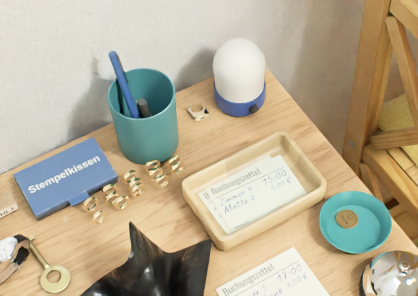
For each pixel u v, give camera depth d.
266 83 1.138
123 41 1.043
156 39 1.072
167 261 0.983
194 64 1.148
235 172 1.049
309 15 1.204
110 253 0.997
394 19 1.051
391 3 1.042
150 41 1.068
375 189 1.325
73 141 1.095
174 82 1.153
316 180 1.021
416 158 1.268
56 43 0.986
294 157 1.052
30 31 0.952
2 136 1.052
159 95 1.065
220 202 1.022
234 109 1.091
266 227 0.995
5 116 1.029
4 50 0.952
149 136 1.015
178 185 1.049
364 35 1.130
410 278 0.908
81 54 1.021
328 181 1.043
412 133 1.159
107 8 0.988
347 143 1.329
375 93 1.191
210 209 1.018
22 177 1.047
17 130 1.059
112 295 0.958
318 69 1.317
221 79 1.055
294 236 1.000
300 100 1.355
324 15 1.223
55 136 1.105
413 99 1.094
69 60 1.017
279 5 1.152
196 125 1.102
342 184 1.040
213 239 0.987
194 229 1.011
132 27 1.033
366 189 1.035
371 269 0.931
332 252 0.986
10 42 0.948
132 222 0.924
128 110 1.080
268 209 1.014
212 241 1.001
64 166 1.054
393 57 1.410
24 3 0.919
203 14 1.084
